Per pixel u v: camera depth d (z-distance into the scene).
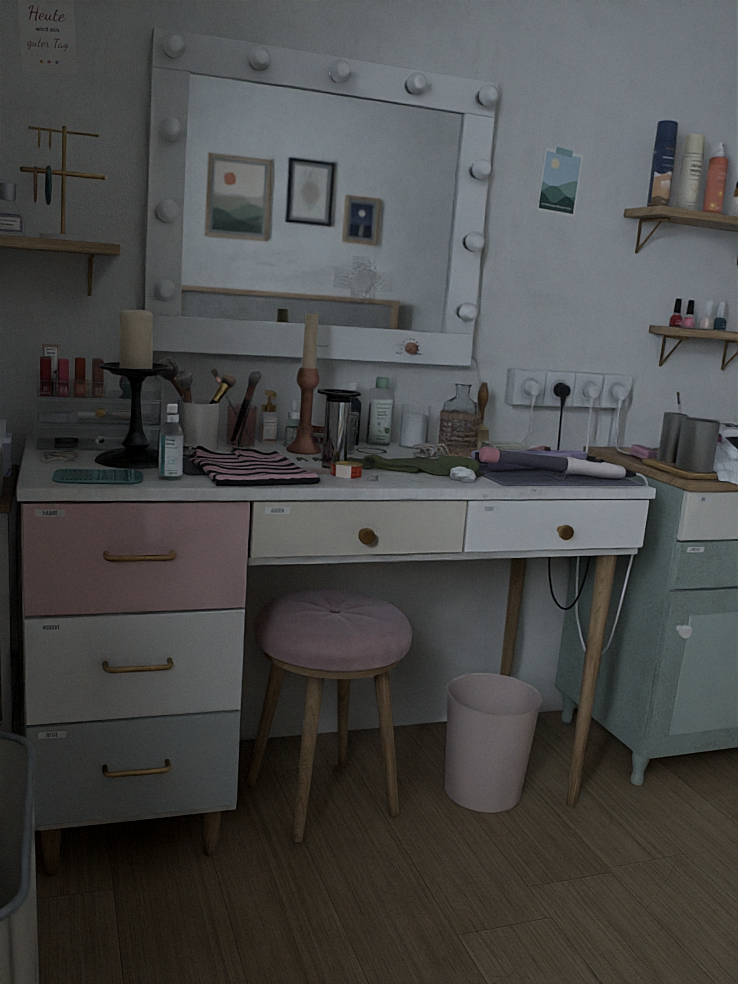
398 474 1.761
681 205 2.163
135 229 1.859
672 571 1.989
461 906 1.661
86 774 1.574
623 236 2.235
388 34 1.933
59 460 1.647
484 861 1.803
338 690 2.030
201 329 1.907
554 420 2.292
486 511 1.714
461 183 2.019
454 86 1.962
